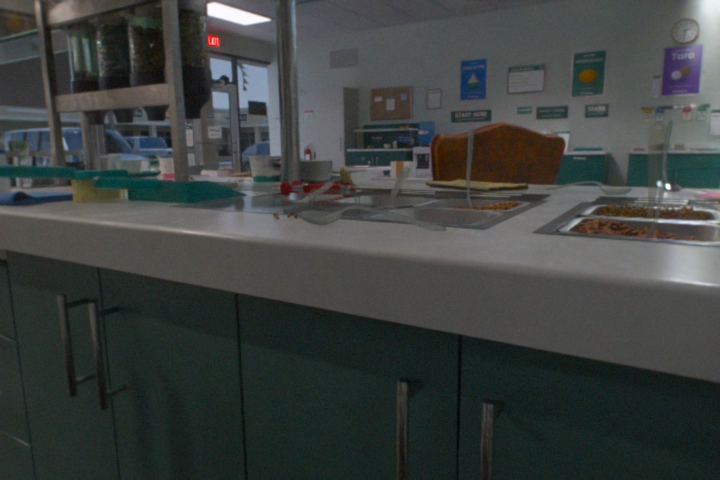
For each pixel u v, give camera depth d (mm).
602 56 6933
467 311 453
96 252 744
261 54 9687
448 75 8102
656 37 6589
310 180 1324
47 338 911
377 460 563
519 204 878
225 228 643
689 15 6375
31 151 1452
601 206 832
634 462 422
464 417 499
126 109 1375
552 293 412
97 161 1700
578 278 400
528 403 462
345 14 7672
